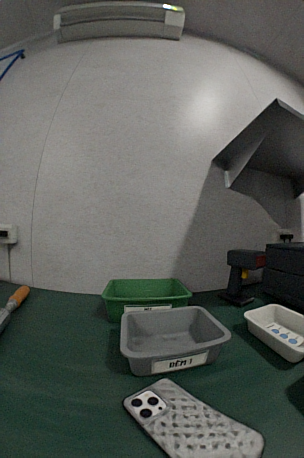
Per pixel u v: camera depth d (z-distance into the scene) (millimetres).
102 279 479
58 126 493
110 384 132
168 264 507
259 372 124
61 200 480
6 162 458
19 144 469
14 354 132
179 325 261
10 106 467
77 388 114
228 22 483
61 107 499
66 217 479
